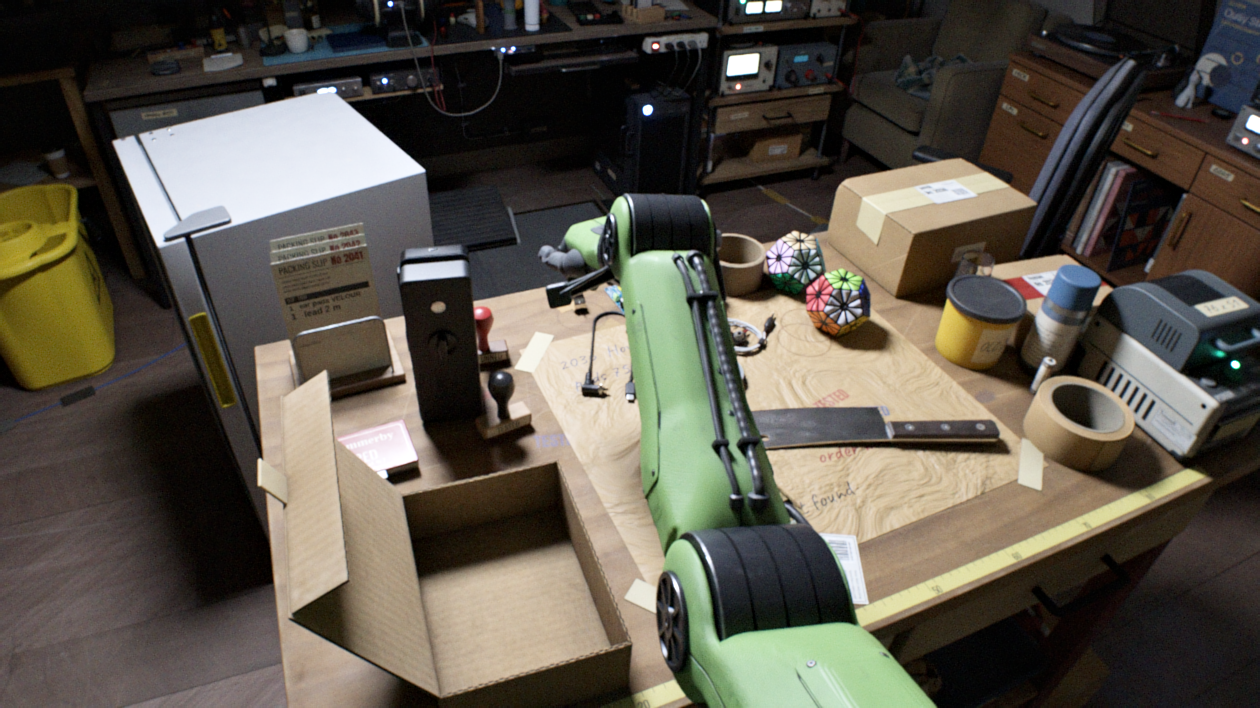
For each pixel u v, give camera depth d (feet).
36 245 6.391
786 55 9.289
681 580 1.312
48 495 6.077
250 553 5.705
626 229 1.825
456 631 2.162
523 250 9.090
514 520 2.476
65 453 6.451
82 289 6.794
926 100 9.367
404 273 2.478
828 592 1.259
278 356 3.117
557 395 2.955
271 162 4.551
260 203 4.154
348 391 2.931
